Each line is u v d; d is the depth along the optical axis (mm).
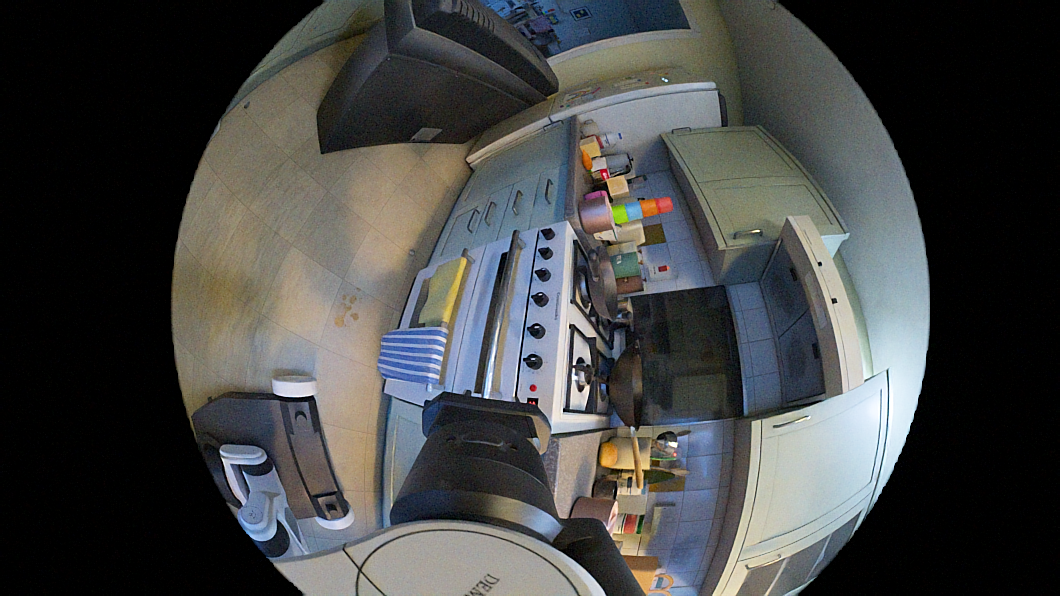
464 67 569
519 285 667
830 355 312
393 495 574
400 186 1036
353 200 783
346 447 614
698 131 1022
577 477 479
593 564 55
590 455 574
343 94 379
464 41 412
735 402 712
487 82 756
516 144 1321
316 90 367
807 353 448
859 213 319
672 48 834
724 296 913
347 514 383
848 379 225
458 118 1037
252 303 346
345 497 497
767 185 691
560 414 495
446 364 669
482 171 1355
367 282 870
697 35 623
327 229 673
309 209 575
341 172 695
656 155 1315
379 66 323
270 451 230
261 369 353
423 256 1187
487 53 537
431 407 178
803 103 357
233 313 252
